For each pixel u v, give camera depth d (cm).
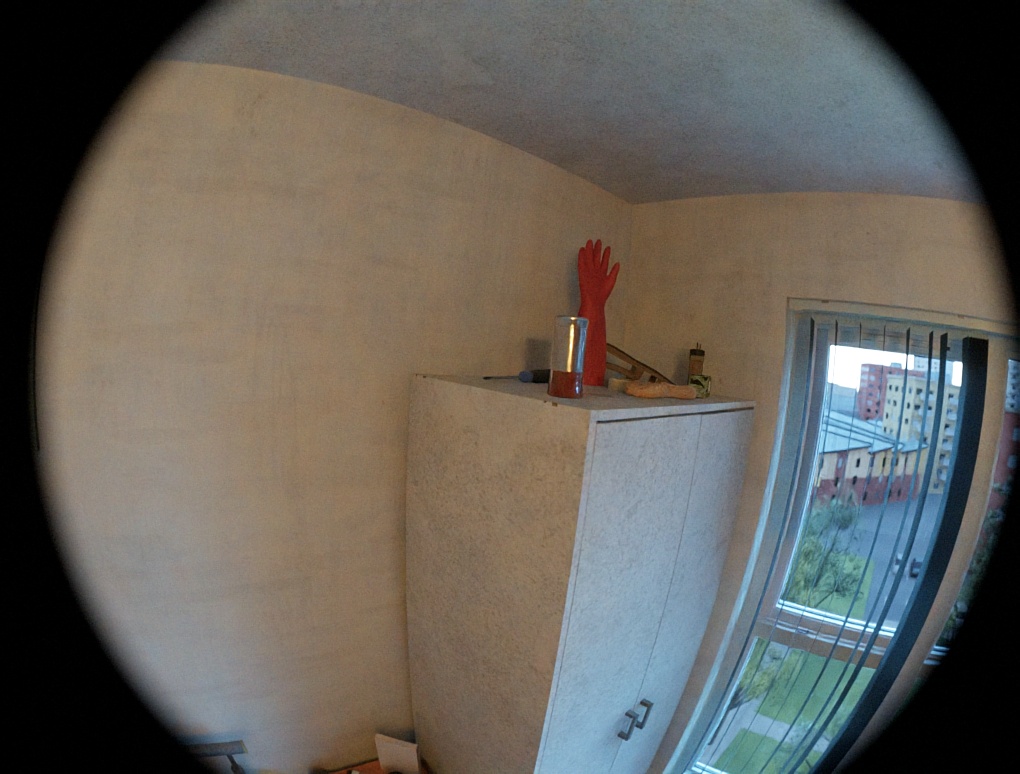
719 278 132.2
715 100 74.7
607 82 76.7
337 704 94.6
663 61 65.1
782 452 128.1
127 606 56.4
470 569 84.7
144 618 59.3
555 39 63.3
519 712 74.0
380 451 101.0
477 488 82.9
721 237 130.9
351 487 96.5
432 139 98.6
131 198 53.4
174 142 57.0
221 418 74.5
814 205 106.2
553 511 69.0
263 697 79.2
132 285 57.6
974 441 71.0
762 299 121.7
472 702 85.6
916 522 84.8
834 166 85.7
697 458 91.7
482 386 86.0
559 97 85.7
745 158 98.5
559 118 96.2
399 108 90.8
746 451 115.6
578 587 68.2
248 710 75.5
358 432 96.7
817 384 122.8
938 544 77.6
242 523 78.5
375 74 75.7
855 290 99.1
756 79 62.2
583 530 66.9
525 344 127.8
